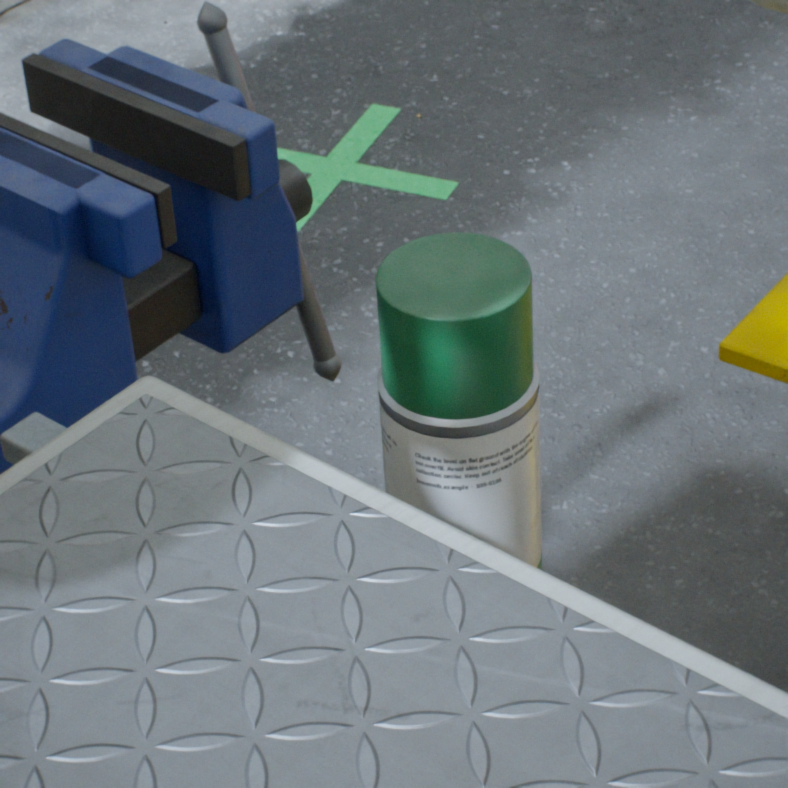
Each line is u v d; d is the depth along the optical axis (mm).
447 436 906
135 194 1055
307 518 812
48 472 841
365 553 795
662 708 727
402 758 716
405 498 938
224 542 804
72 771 719
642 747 714
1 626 775
